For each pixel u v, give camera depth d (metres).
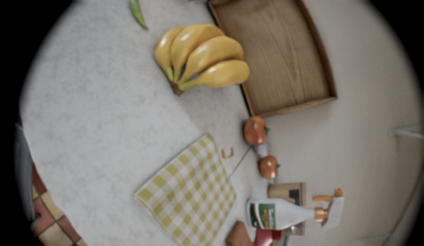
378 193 0.344
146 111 0.132
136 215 0.105
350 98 0.313
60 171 0.056
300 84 0.359
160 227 0.122
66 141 0.062
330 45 0.275
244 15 0.309
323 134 0.412
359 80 0.271
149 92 0.136
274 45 0.332
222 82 0.149
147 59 0.133
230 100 0.316
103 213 0.079
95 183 0.080
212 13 0.323
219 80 0.145
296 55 0.327
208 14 0.296
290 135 0.478
